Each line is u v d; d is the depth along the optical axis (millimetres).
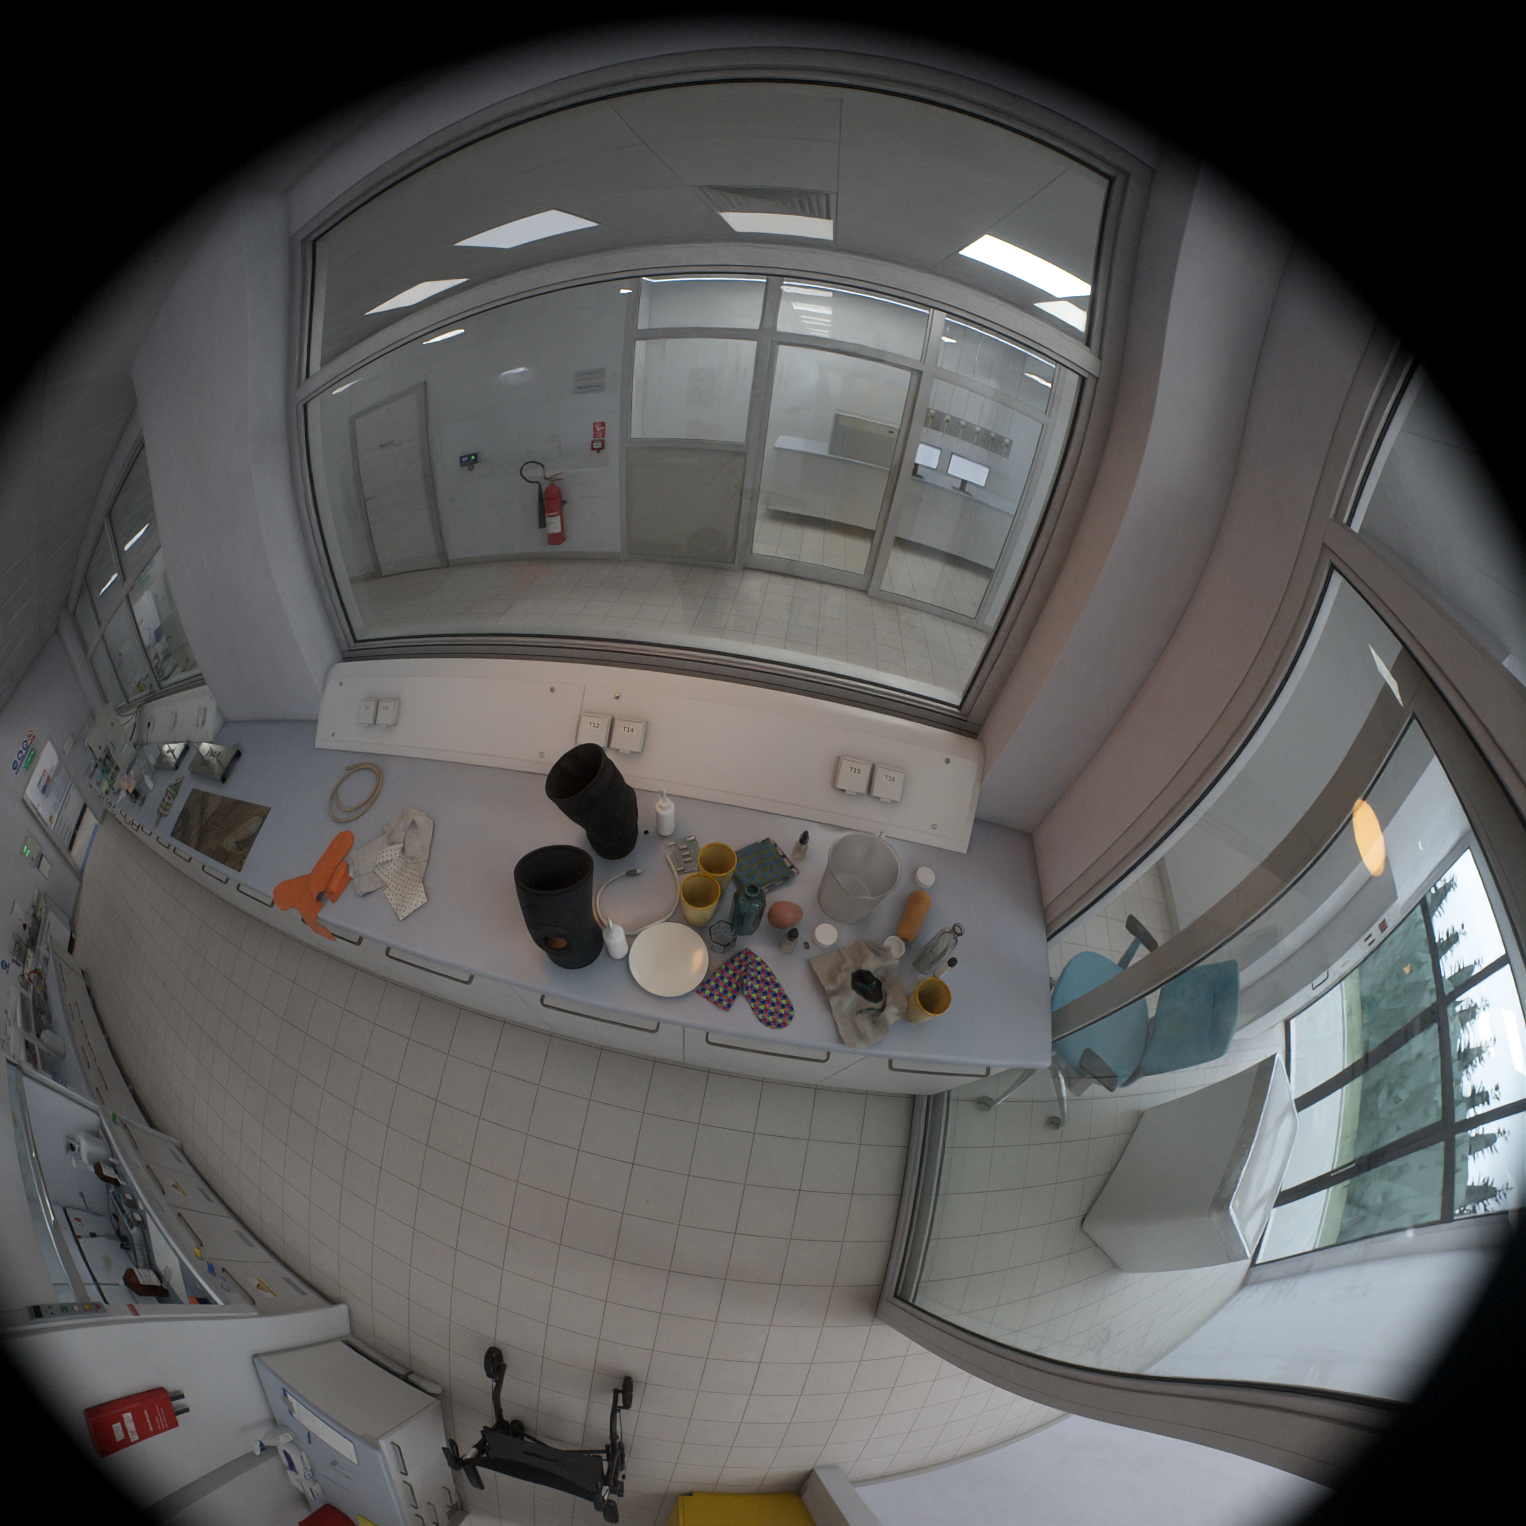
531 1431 838
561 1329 1232
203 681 1357
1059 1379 351
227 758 1254
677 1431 971
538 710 1274
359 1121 1530
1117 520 531
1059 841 1194
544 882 1014
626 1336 1253
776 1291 1402
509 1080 1731
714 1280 1418
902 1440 871
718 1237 1510
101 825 1877
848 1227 1544
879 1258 1473
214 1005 1580
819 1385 1145
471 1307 1209
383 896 1103
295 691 1269
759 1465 831
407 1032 1761
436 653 1327
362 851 1137
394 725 1301
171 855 1502
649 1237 1490
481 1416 825
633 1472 748
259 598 863
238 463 325
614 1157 1634
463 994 1511
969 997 1096
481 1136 1606
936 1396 1037
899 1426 943
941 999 1013
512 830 1224
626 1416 1002
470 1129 1612
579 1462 555
